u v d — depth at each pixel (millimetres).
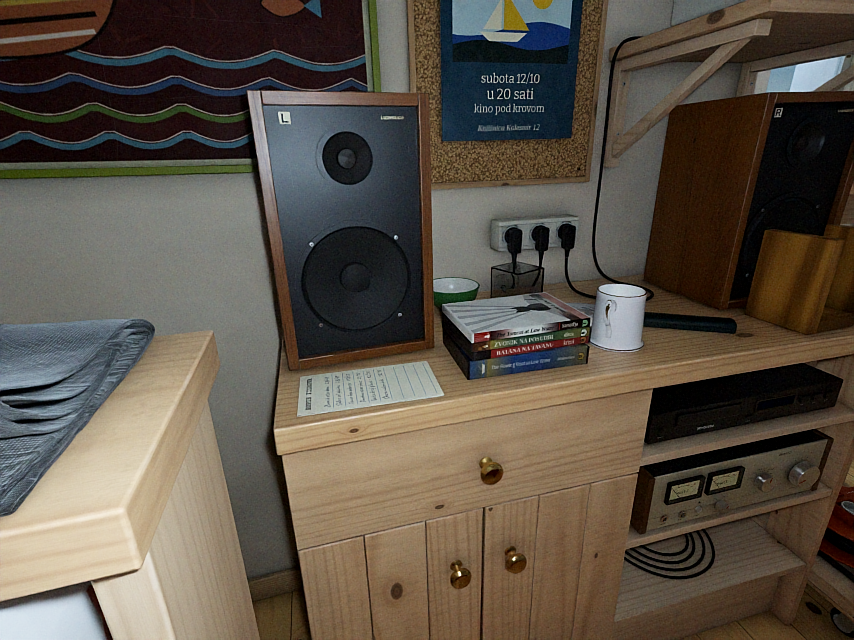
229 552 413
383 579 673
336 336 679
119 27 719
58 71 718
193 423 336
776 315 791
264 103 540
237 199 861
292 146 575
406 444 603
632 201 1092
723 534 1104
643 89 1003
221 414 997
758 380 871
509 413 614
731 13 687
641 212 1109
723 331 765
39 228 795
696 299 912
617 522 773
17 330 330
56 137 745
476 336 607
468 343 617
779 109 756
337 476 590
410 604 706
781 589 1095
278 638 1090
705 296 889
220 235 874
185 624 289
